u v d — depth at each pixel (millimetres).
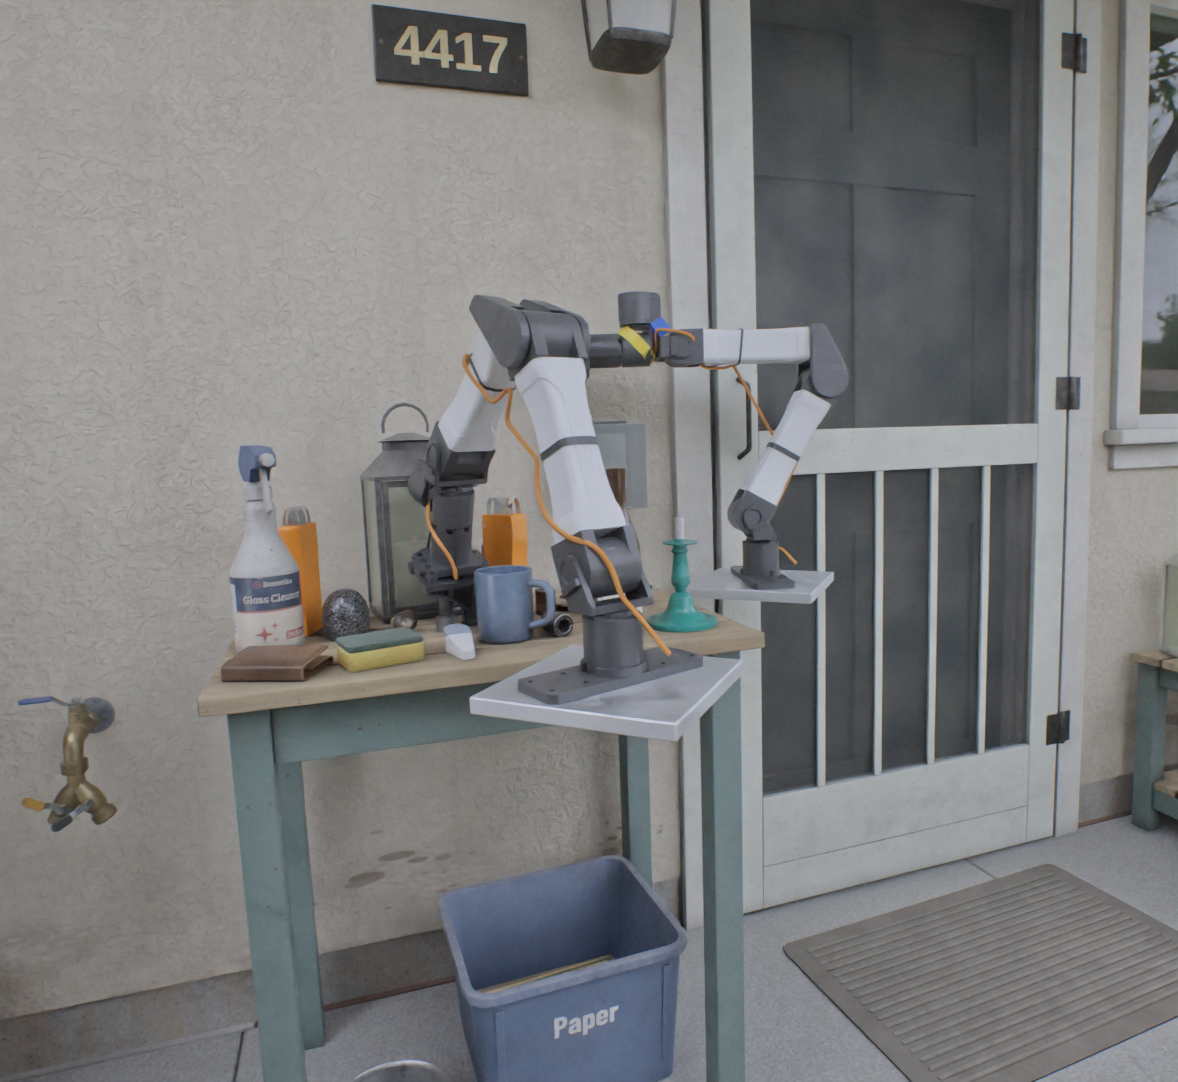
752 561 1339
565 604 1240
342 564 1334
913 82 1583
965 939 1514
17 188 1139
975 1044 1250
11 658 1192
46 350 1170
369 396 1323
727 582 1348
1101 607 1901
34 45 1129
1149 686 1878
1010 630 1794
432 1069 1181
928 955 1475
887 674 1846
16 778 1208
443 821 1431
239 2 1207
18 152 1136
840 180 1673
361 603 1100
